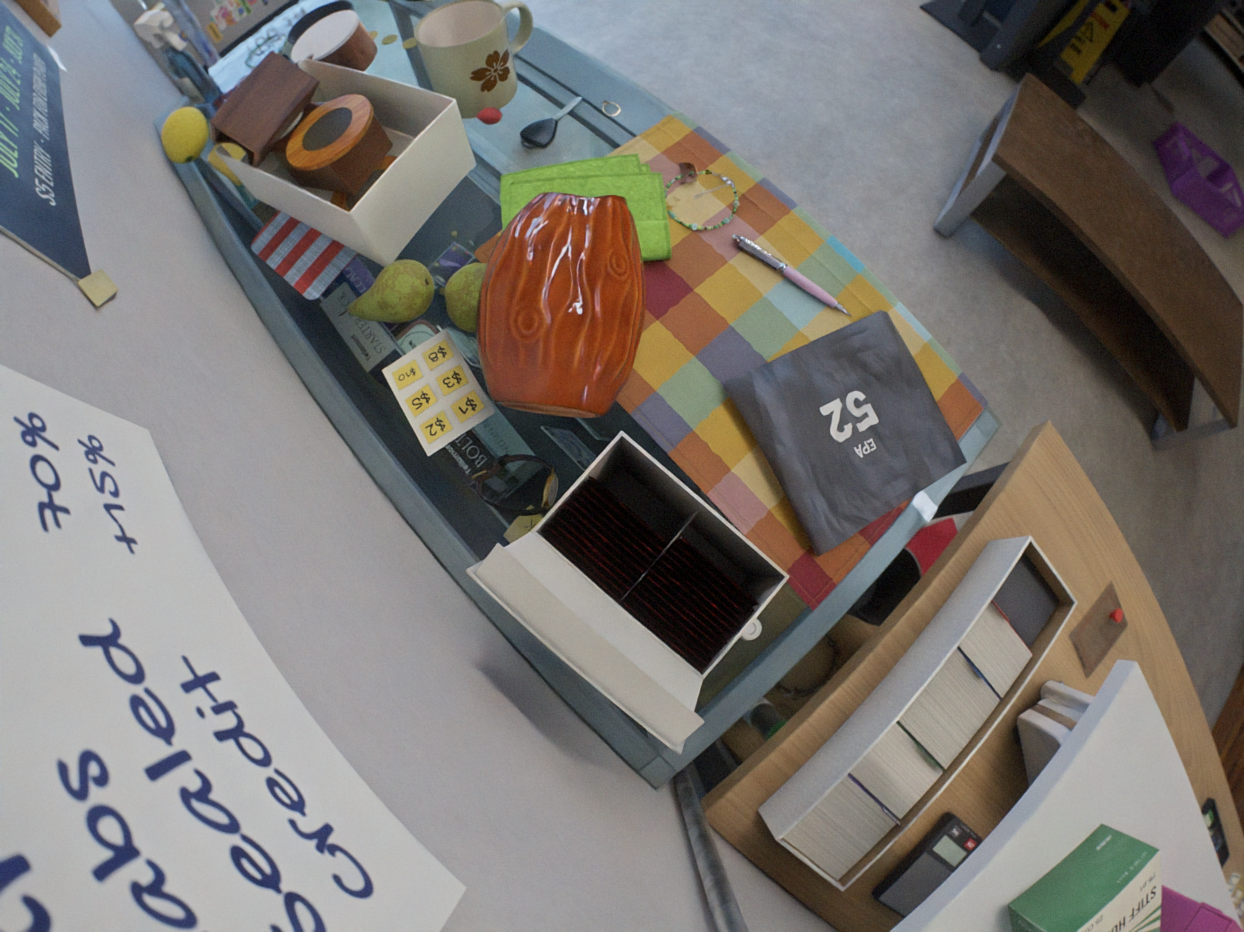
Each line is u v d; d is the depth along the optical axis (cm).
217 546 19.5
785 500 51.7
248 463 28.2
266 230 55.9
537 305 42.4
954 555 56.2
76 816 5.8
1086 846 21.7
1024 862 22.5
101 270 21.4
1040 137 119.5
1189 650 139.6
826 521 49.4
